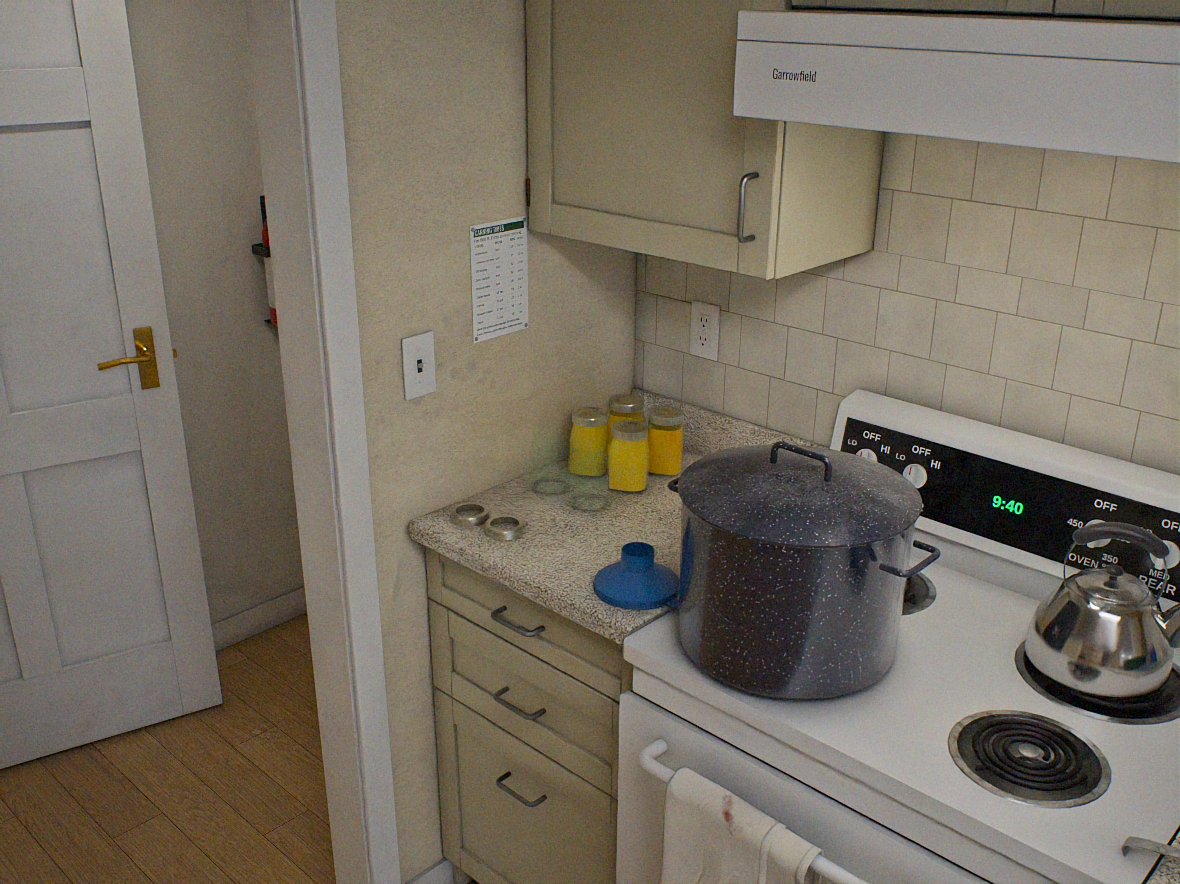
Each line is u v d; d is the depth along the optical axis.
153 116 2.760
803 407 2.162
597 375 2.364
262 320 3.141
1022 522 1.803
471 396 2.113
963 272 1.862
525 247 2.109
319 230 1.757
